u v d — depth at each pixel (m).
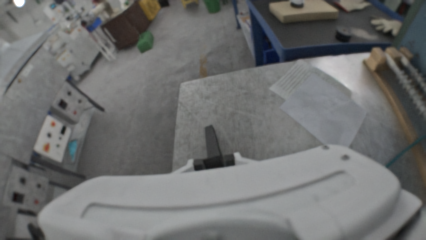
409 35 0.103
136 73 1.942
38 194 0.643
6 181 0.446
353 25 0.321
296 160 0.085
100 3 1.876
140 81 1.801
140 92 1.681
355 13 0.351
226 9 2.251
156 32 2.531
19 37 2.175
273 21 0.420
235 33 1.759
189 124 0.206
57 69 1.023
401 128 0.102
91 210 0.060
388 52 0.123
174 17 2.705
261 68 0.220
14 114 0.588
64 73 1.108
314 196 0.053
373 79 0.149
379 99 0.133
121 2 1.813
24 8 2.175
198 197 0.069
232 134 0.180
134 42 2.413
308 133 0.152
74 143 1.348
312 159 0.081
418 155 0.072
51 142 0.907
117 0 1.755
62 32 1.981
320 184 0.059
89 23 1.628
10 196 0.418
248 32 1.361
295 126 0.161
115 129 1.499
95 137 1.549
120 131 1.457
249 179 0.077
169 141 1.220
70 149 1.303
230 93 0.212
